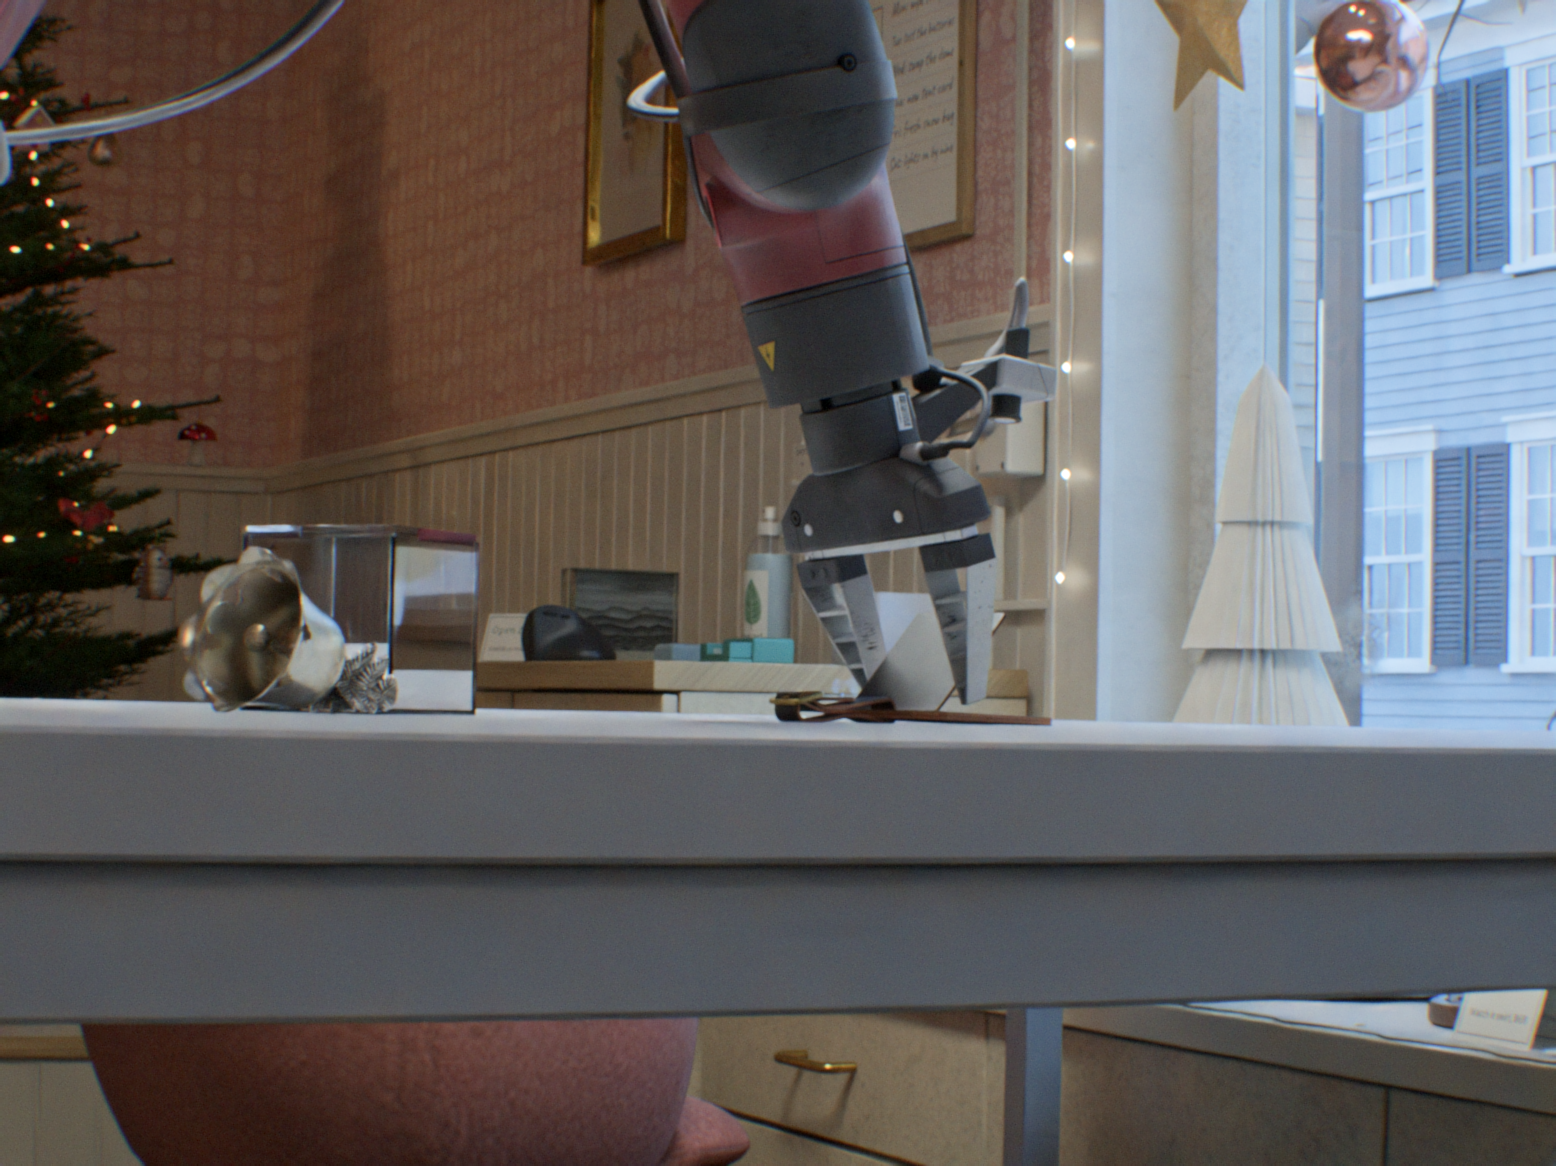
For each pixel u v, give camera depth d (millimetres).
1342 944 788
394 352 5904
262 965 677
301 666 1258
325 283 6318
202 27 6557
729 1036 3387
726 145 1411
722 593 4525
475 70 5554
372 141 6075
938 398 1576
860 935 734
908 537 1528
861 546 1578
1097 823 748
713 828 709
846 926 733
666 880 715
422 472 5725
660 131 4753
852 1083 3122
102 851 653
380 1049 2650
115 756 654
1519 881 811
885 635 3714
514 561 5285
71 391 5236
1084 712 3587
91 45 6455
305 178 6475
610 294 4947
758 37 1376
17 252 5370
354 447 6106
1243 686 2957
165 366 6518
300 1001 680
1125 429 3589
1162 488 3608
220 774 663
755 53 1379
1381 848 781
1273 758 769
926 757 730
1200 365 3607
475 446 5451
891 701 1532
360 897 686
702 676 3511
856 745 724
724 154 1417
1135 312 3597
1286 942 781
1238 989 775
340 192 6250
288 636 1305
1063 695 3630
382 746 678
